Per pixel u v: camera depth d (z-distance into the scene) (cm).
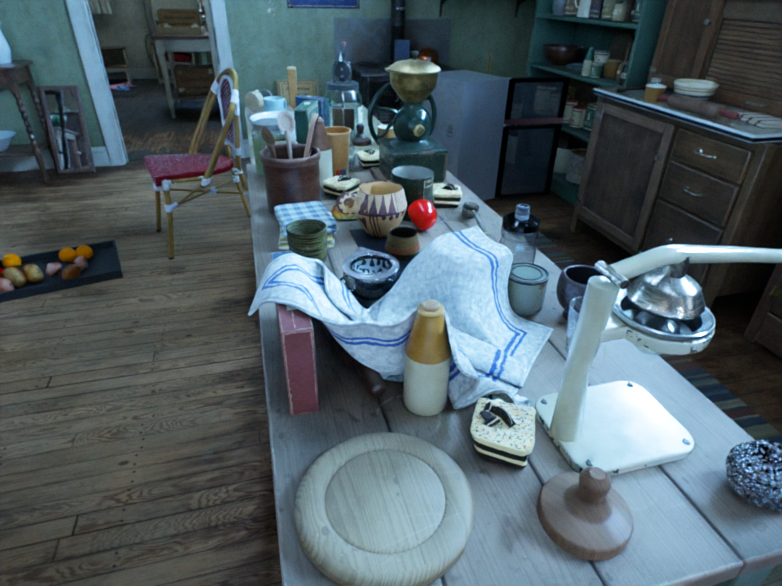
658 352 58.5
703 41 242.0
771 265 225.1
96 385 188.5
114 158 405.9
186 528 140.1
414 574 49.4
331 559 50.4
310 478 58.5
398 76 133.2
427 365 65.2
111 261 269.4
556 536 53.9
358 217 114.8
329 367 78.6
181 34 517.6
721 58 237.2
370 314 86.5
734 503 59.1
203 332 218.0
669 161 232.8
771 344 208.8
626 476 62.1
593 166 286.2
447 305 82.7
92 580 127.6
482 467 62.8
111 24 718.9
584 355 58.0
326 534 52.7
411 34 419.3
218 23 378.5
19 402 180.2
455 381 71.4
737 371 202.5
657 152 239.7
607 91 262.1
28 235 296.0
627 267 53.6
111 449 163.1
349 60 416.8
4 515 142.5
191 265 268.8
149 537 137.7
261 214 129.5
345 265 93.3
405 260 108.4
